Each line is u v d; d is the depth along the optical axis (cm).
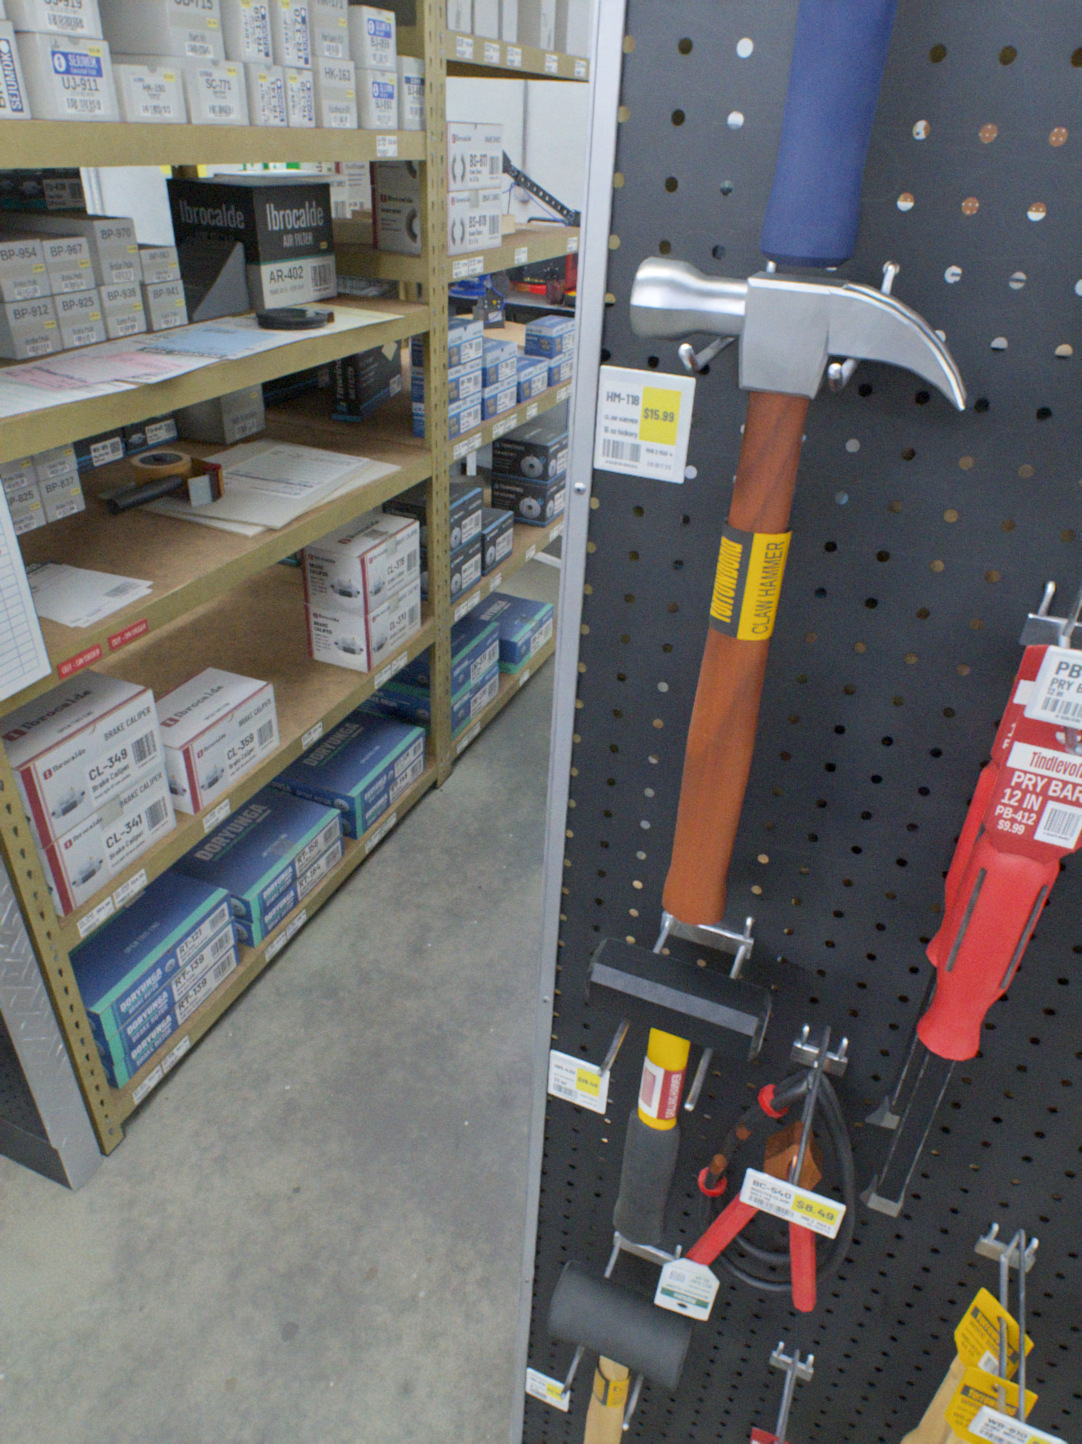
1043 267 39.1
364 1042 185.4
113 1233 152.0
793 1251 64.3
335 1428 130.9
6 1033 138.2
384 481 193.1
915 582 47.2
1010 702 44.5
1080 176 37.3
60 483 165.1
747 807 57.4
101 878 147.6
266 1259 149.6
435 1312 144.2
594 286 46.0
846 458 45.7
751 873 59.7
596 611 55.0
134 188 508.9
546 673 312.5
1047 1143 60.8
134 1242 150.9
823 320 34.9
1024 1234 63.9
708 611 52.3
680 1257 82.4
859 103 32.3
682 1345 72.4
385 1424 131.6
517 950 207.8
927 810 52.9
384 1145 167.1
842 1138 63.2
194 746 159.8
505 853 235.0
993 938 43.3
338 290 491.4
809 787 55.1
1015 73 36.5
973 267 40.0
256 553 160.8
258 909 191.0
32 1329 139.6
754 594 41.6
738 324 36.3
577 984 70.8
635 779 59.7
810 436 45.8
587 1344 74.5
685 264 36.7
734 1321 83.9
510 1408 133.9
